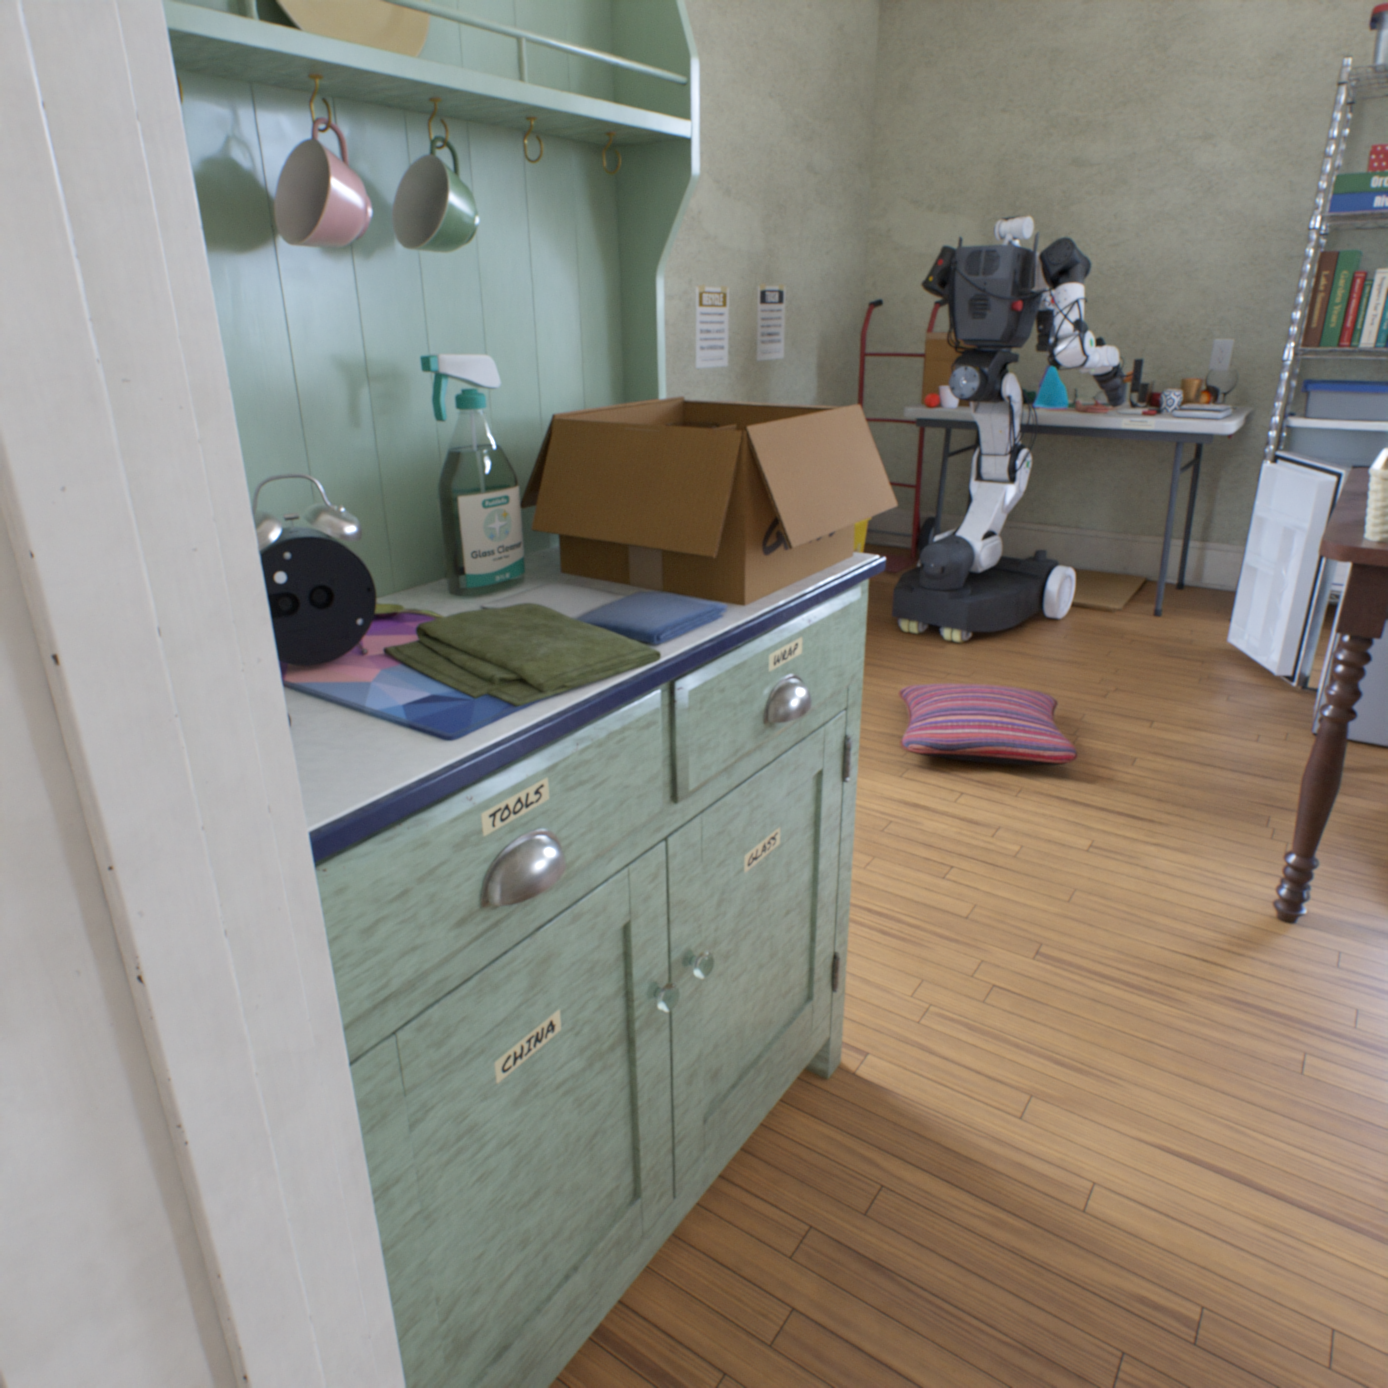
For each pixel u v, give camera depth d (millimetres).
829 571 1205
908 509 4828
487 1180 888
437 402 1037
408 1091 767
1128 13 3712
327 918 651
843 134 4173
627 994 1021
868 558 1263
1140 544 4248
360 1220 536
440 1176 832
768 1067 1348
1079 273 3175
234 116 885
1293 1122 1463
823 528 1073
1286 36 3471
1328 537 1686
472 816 746
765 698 1097
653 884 1004
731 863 1153
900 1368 1134
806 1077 1562
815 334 4320
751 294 3847
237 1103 432
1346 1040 1622
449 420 1156
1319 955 1831
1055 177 4020
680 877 1046
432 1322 850
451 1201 851
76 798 360
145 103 338
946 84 4146
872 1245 1283
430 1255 842
